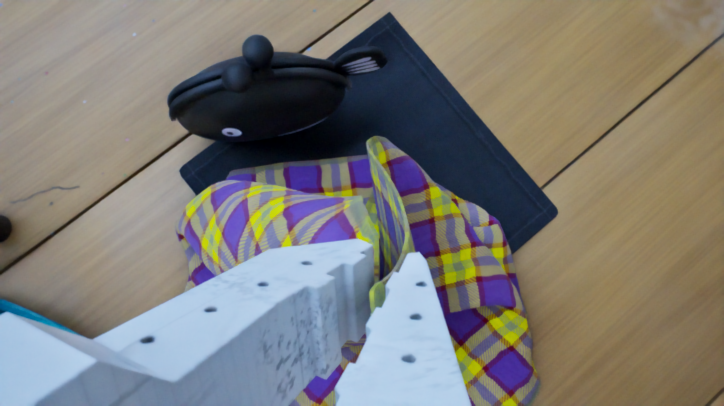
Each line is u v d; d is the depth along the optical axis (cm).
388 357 6.9
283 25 31.6
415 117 31.2
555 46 32.5
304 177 29.8
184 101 24.8
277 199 19.9
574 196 31.2
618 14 33.1
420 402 6.1
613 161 31.7
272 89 24.8
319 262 9.5
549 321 30.0
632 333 30.2
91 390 5.3
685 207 31.5
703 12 33.4
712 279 31.0
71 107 30.1
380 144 27.2
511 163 31.1
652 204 31.4
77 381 5.1
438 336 7.4
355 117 31.0
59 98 30.2
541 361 29.7
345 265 9.5
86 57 30.6
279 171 29.7
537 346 29.8
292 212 17.7
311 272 9.1
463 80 31.8
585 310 30.3
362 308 10.0
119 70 30.6
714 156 32.1
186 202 29.8
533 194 31.0
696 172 31.9
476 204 30.7
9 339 5.7
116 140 30.0
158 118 30.4
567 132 31.7
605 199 31.3
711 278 31.0
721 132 32.3
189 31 31.2
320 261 9.5
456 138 31.2
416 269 9.3
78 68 30.5
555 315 30.1
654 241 31.1
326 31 31.8
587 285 30.5
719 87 32.8
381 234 25.5
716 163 32.0
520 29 32.5
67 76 30.4
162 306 8.0
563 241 30.8
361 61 25.7
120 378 5.6
